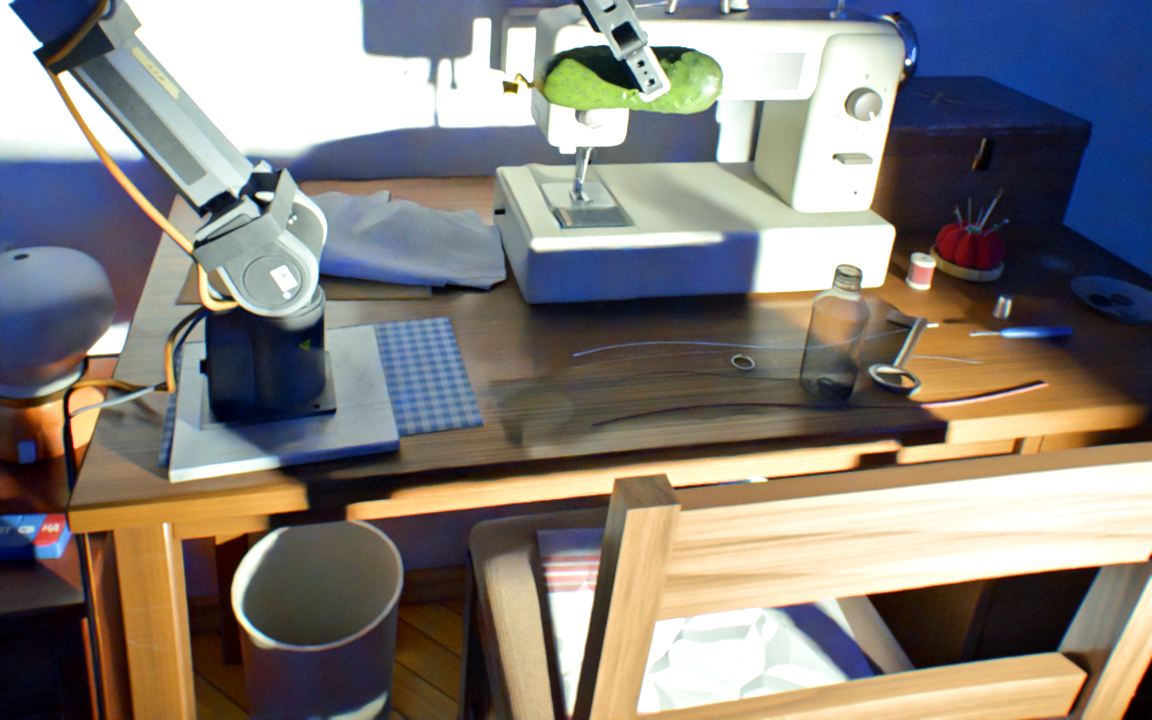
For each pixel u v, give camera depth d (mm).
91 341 971
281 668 1087
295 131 1140
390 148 1175
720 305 916
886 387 794
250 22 1081
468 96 1172
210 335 675
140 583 679
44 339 928
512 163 1220
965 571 574
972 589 897
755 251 908
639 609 517
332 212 1028
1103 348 888
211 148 634
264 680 1111
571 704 817
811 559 536
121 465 655
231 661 1326
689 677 850
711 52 873
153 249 1158
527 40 1137
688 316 892
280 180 682
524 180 986
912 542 549
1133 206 1480
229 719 1255
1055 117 1119
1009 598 902
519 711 819
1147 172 1460
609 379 786
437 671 1341
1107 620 642
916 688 635
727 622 910
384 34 1119
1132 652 643
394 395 747
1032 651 940
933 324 910
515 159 1219
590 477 701
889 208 1085
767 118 1004
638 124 1238
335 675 1098
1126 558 603
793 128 950
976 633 911
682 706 822
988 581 886
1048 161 1114
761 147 1019
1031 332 891
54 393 985
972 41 1301
